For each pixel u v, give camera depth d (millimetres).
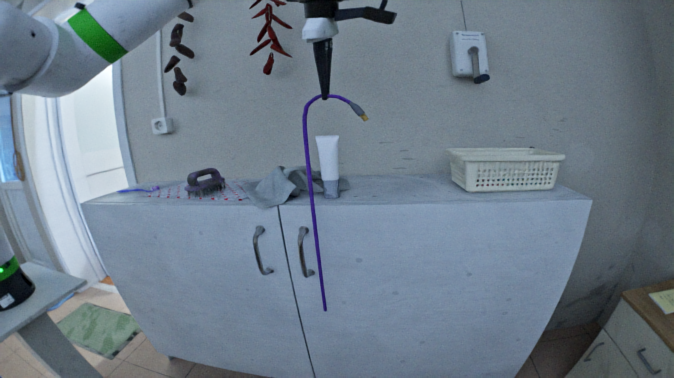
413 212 556
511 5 639
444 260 581
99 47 287
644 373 311
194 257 678
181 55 833
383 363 719
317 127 855
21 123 1041
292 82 820
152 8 296
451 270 586
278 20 705
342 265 619
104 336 1018
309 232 603
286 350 752
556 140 755
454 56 684
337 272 627
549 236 529
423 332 657
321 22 348
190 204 635
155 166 983
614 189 764
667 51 489
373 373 742
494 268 571
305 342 729
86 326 1065
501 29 674
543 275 560
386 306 641
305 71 804
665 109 601
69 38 239
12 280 321
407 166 855
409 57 749
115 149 1768
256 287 678
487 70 671
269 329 728
